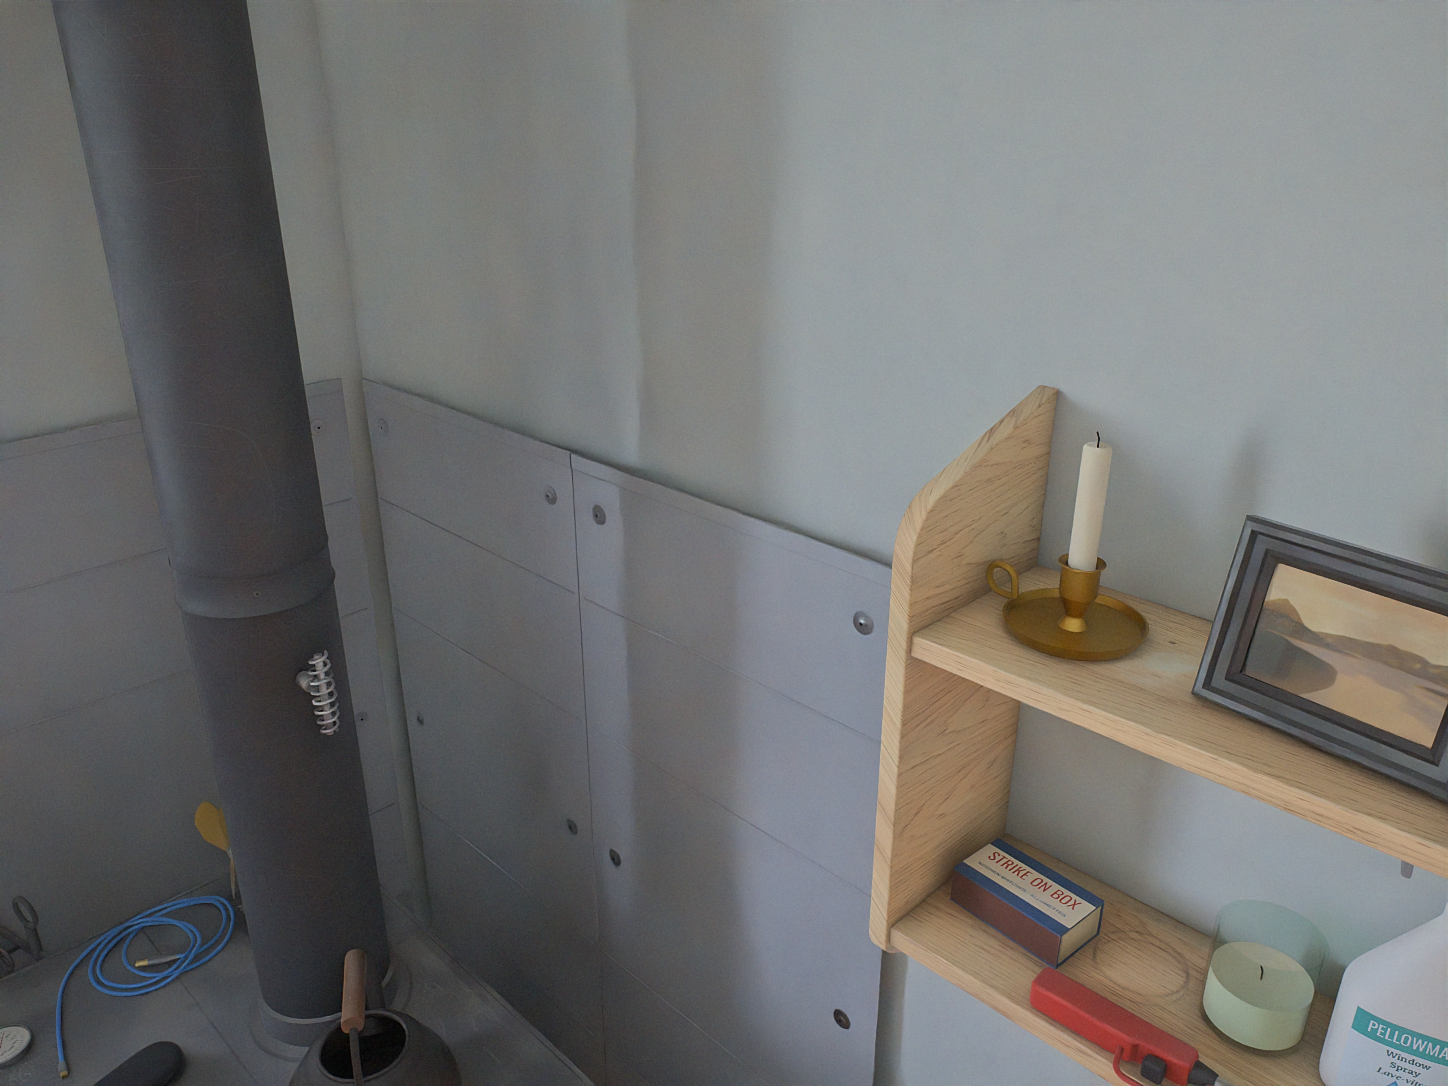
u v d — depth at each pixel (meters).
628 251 1.268
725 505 1.271
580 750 1.597
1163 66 0.803
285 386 1.053
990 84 0.901
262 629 1.102
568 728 1.604
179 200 0.942
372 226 1.656
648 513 1.332
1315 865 0.889
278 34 1.575
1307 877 0.897
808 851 1.295
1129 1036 0.843
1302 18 0.733
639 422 1.339
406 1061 1.158
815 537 1.183
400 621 1.903
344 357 1.779
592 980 1.768
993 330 0.962
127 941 1.463
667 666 1.391
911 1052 1.306
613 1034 1.769
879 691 1.141
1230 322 0.820
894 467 1.081
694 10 1.100
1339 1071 0.812
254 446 1.040
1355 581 0.703
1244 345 0.817
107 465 1.546
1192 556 0.891
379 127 1.567
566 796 1.663
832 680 1.186
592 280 1.328
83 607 1.576
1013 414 0.914
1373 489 0.782
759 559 1.215
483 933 2.020
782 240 1.102
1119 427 0.904
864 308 1.053
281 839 1.195
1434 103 0.695
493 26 1.327
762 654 1.255
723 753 1.358
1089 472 0.817
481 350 1.540
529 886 1.834
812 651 1.196
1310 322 0.781
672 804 1.468
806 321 1.109
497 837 1.869
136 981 1.406
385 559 1.935
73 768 1.628
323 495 1.789
